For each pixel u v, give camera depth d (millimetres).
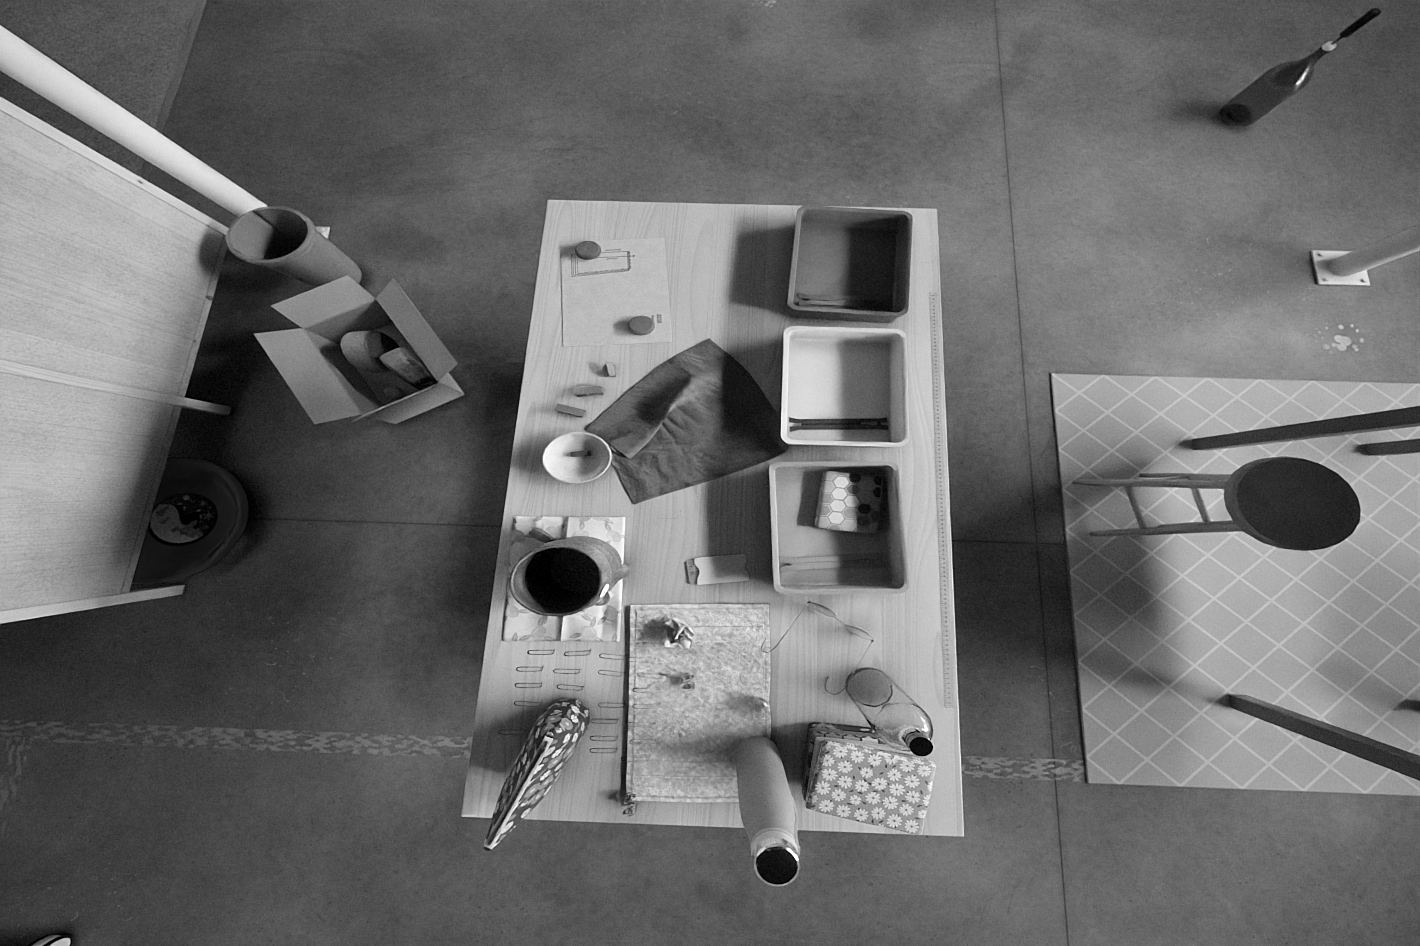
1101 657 1444
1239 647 1447
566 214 857
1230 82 1858
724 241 845
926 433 774
